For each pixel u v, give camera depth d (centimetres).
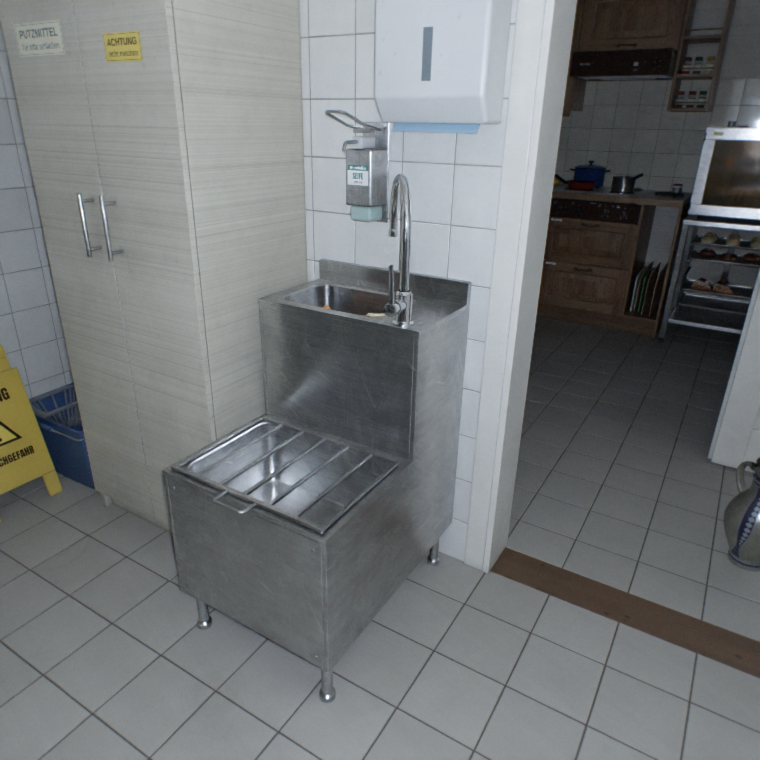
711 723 143.7
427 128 145.0
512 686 152.2
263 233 168.1
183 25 131.6
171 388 170.8
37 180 171.7
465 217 155.9
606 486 237.7
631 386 329.8
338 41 158.3
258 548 136.9
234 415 174.7
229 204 154.8
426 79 135.9
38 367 246.6
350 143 151.4
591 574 190.8
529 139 140.3
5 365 212.2
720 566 195.3
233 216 156.9
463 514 188.8
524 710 146.1
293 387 167.4
